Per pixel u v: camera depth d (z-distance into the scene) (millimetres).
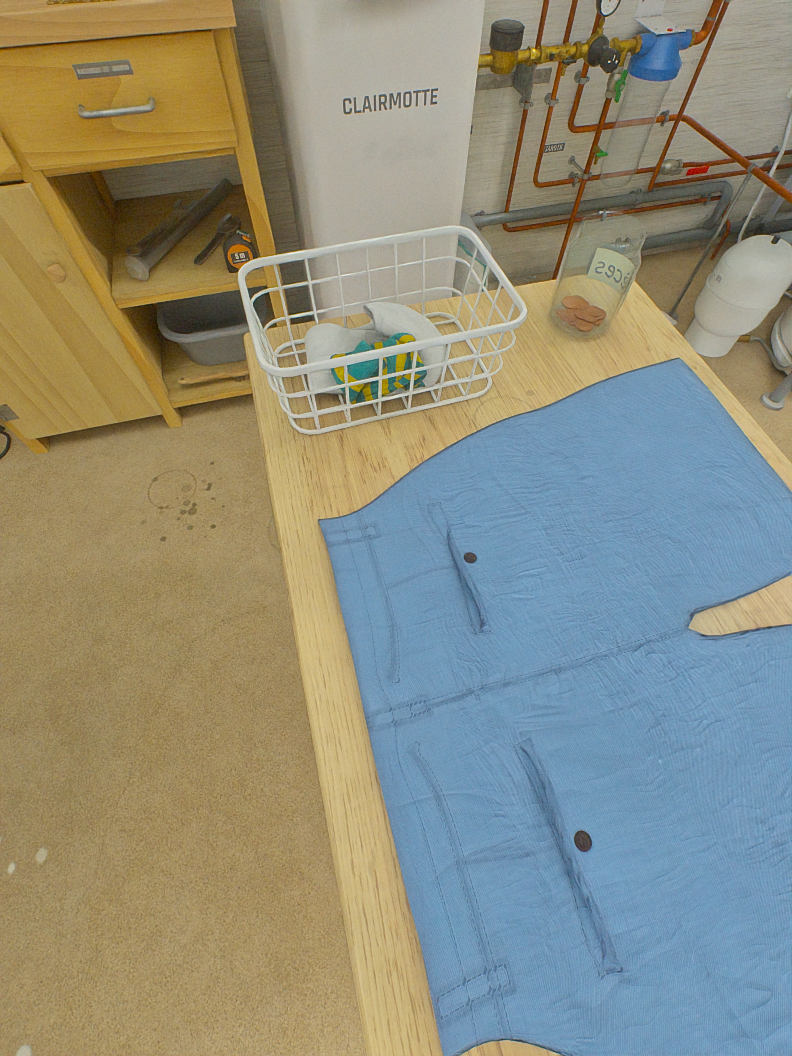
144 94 784
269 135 1226
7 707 1017
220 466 1336
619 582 352
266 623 1110
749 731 303
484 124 1332
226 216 1185
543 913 257
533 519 376
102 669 1057
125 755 971
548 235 1666
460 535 371
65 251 941
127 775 953
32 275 961
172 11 708
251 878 870
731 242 1888
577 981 244
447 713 304
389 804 282
